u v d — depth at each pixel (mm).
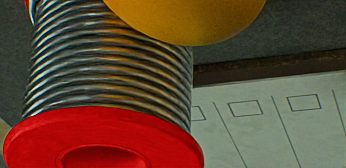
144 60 294
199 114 386
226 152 413
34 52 307
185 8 256
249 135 399
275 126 392
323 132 394
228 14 261
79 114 276
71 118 276
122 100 284
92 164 313
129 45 293
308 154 411
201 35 265
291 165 421
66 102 285
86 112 276
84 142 288
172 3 255
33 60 306
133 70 289
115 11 268
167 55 299
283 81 362
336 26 339
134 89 286
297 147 406
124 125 278
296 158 415
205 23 261
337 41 347
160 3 256
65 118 277
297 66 355
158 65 296
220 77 364
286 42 349
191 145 288
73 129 282
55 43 300
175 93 297
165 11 257
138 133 282
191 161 296
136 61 291
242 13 264
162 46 299
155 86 290
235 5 260
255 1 265
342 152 408
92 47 292
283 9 331
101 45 292
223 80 366
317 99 372
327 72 357
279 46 351
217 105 379
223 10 259
